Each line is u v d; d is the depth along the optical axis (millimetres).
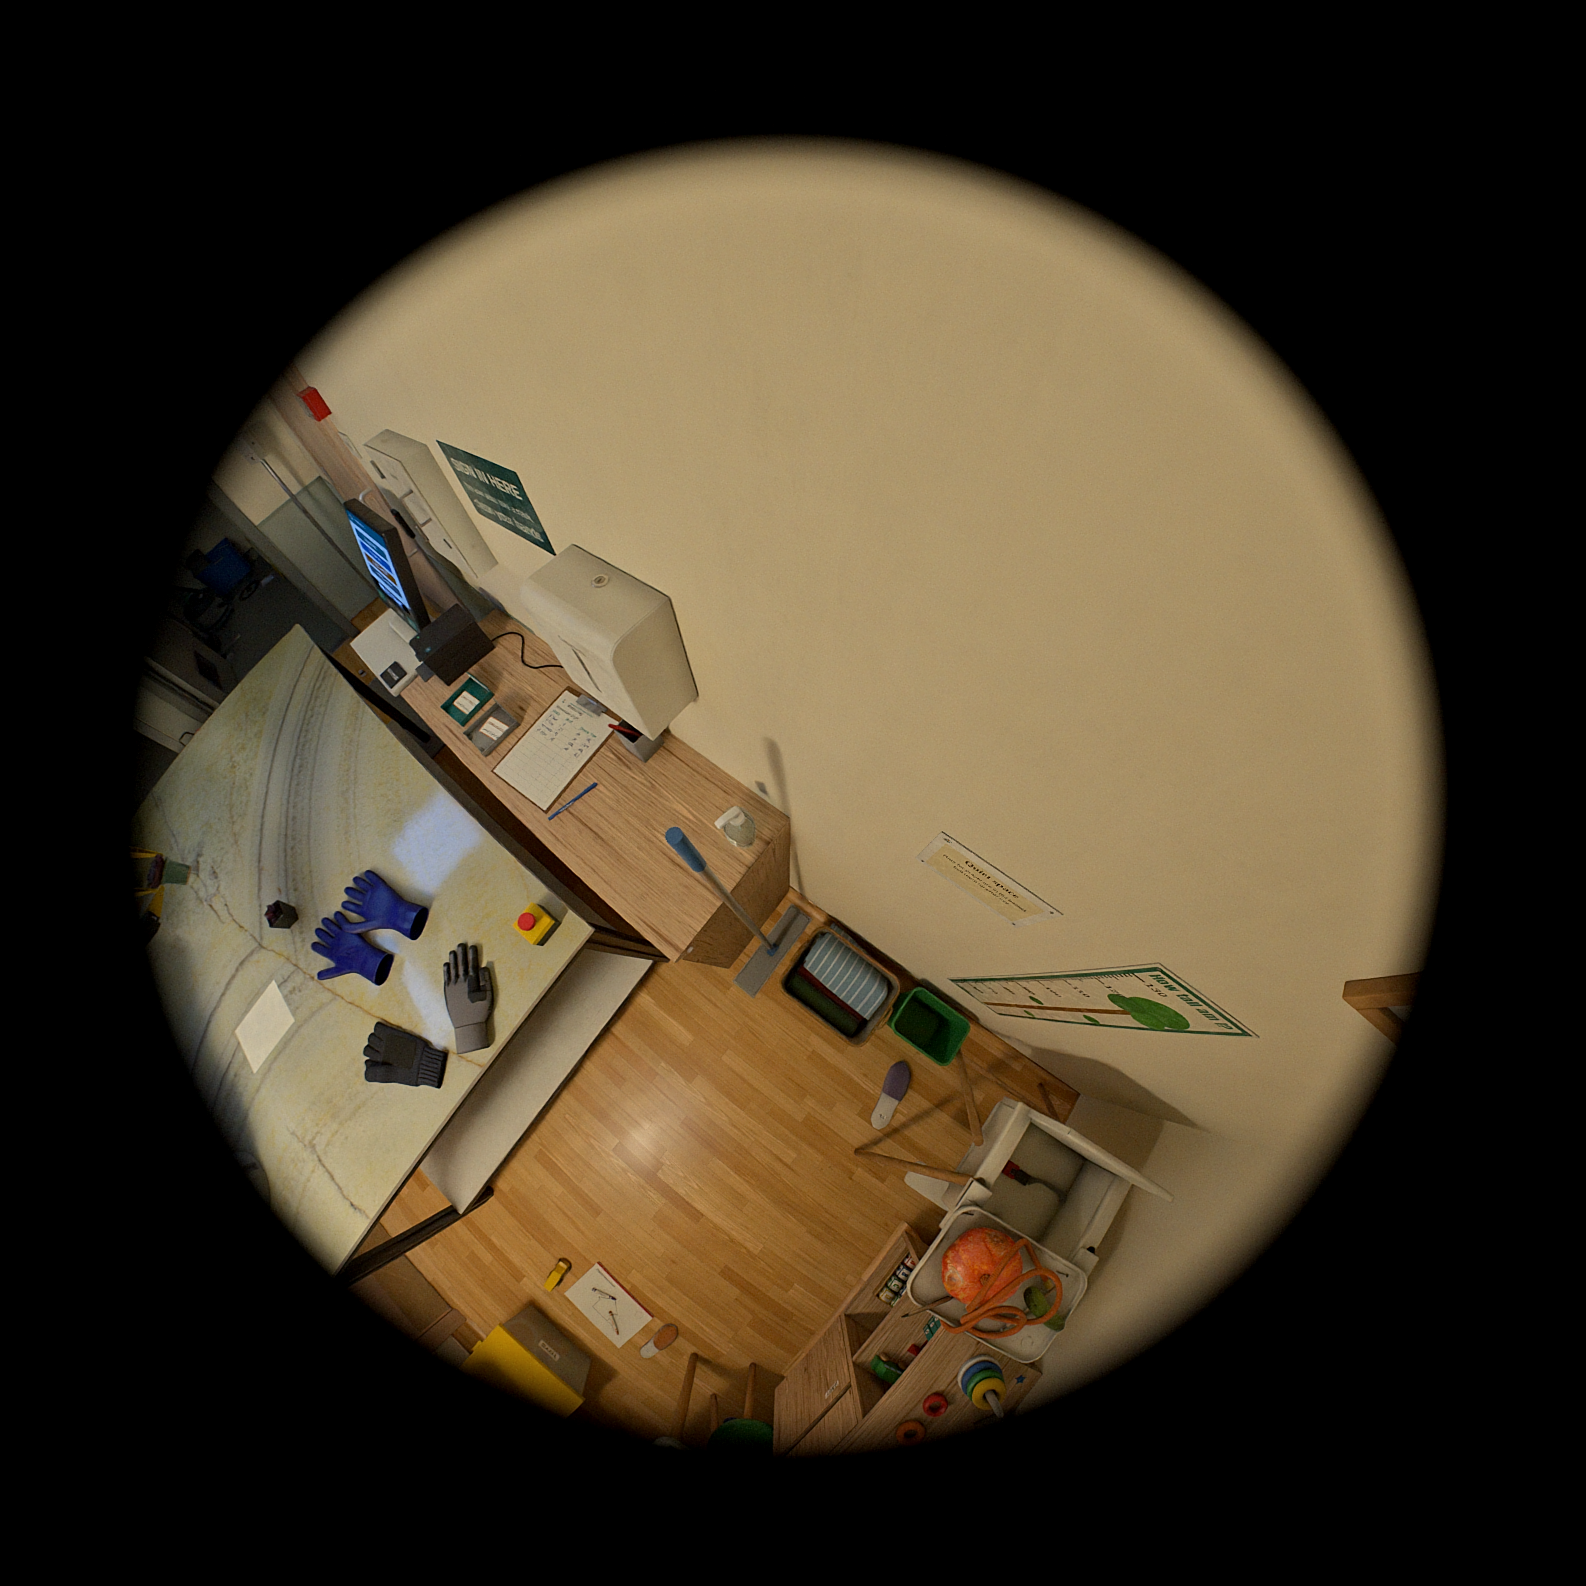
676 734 1158
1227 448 156
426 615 1214
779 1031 1714
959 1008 1625
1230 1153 810
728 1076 1648
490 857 1058
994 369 197
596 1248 1381
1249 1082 581
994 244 148
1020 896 636
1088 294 144
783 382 274
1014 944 799
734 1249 1397
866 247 177
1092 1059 1053
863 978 1617
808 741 703
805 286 211
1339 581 157
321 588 2217
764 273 215
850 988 1626
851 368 241
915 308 193
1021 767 436
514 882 1034
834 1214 1449
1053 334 167
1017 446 223
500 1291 1284
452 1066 868
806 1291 1334
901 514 308
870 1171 1509
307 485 1832
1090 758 367
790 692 619
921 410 239
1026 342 177
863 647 452
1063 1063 1287
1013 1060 1653
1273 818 276
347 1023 888
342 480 1526
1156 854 393
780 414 297
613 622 601
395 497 1157
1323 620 174
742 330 256
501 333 369
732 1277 1354
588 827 1075
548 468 538
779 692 639
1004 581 298
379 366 562
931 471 268
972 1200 903
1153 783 338
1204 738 277
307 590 2143
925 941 1179
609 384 360
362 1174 756
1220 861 341
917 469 273
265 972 921
